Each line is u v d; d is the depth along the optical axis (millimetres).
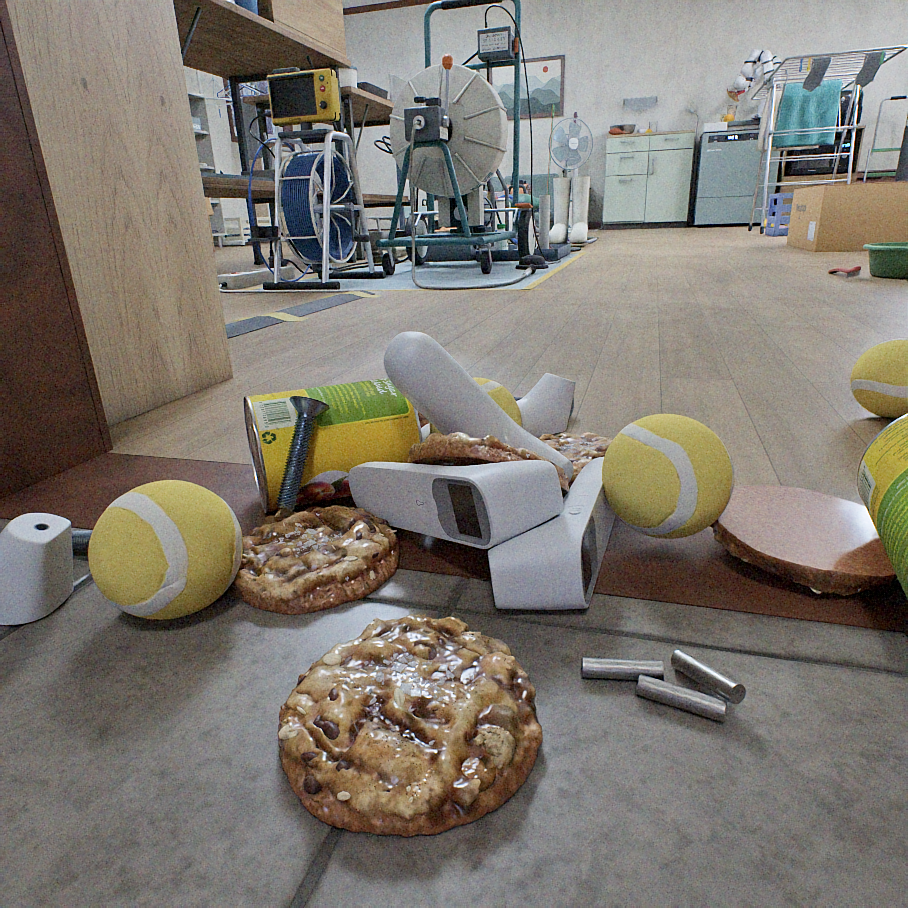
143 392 644
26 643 290
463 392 373
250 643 284
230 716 242
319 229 1991
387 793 192
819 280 1543
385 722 218
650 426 325
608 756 218
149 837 195
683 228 5993
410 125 1885
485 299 1427
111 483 471
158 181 644
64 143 539
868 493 300
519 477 299
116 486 465
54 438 488
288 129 7104
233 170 6198
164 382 671
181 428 592
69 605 318
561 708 240
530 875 180
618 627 286
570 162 5624
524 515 300
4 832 199
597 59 6286
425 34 2334
